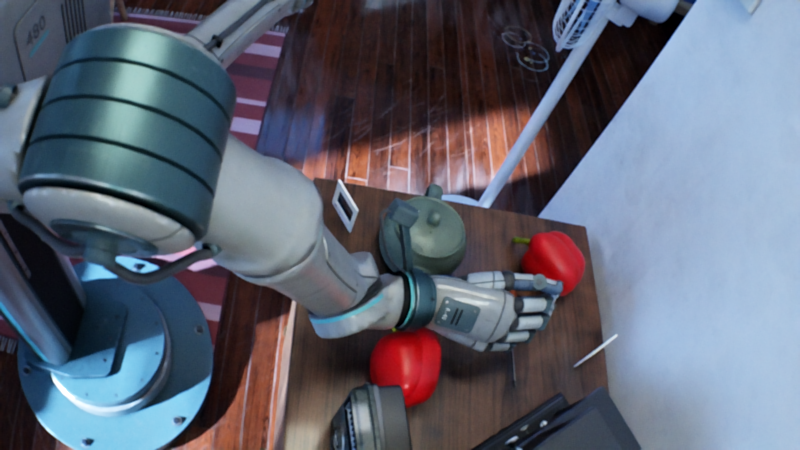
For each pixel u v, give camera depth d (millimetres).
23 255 801
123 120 192
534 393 676
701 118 635
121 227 201
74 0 463
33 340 946
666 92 717
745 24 551
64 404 1120
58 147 184
